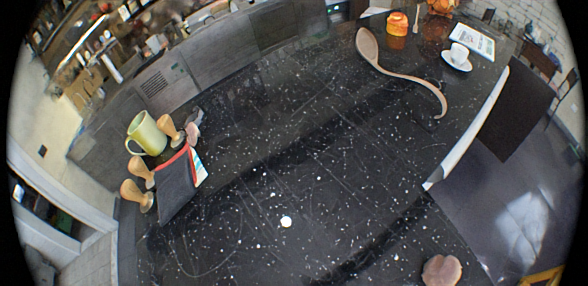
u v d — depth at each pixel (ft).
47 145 2.257
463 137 1.097
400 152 1.030
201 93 1.919
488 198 2.939
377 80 1.441
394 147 1.059
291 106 1.449
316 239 0.864
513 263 1.837
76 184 3.265
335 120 1.277
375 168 1.012
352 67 1.606
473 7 5.179
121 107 3.839
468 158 3.676
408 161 0.985
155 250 0.946
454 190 3.381
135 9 3.477
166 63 4.041
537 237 1.719
